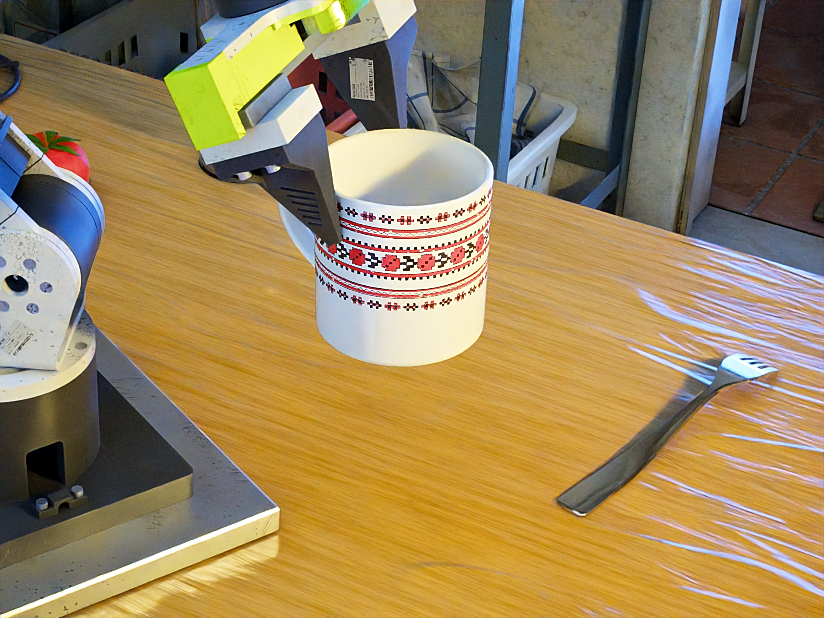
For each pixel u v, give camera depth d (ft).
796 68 12.659
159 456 3.046
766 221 10.755
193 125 2.340
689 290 3.801
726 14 10.002
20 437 2.864
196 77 2.303
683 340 3.634
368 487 3.171
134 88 4.476
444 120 10.004
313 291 3.714
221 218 3.949
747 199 10.968
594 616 2.918
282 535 3.046
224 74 2.320
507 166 8.487
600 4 9.892
